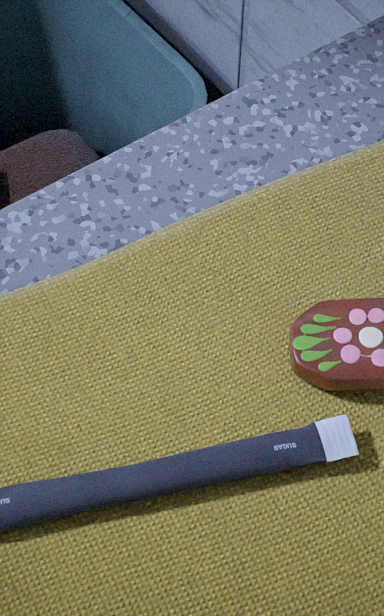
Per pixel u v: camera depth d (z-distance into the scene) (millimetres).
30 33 1505
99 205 389
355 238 383
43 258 377
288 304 369
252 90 418
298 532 329
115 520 329
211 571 322
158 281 372
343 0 1108
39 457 339
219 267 375
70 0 1469
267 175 397
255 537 328
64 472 337
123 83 1466
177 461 332
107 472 330
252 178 396
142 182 394
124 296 368
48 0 1477
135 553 324
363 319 355
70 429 344
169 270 374
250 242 381
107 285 370
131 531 328
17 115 1576
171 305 367
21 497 325
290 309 368
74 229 384
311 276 375
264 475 338
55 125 1609
